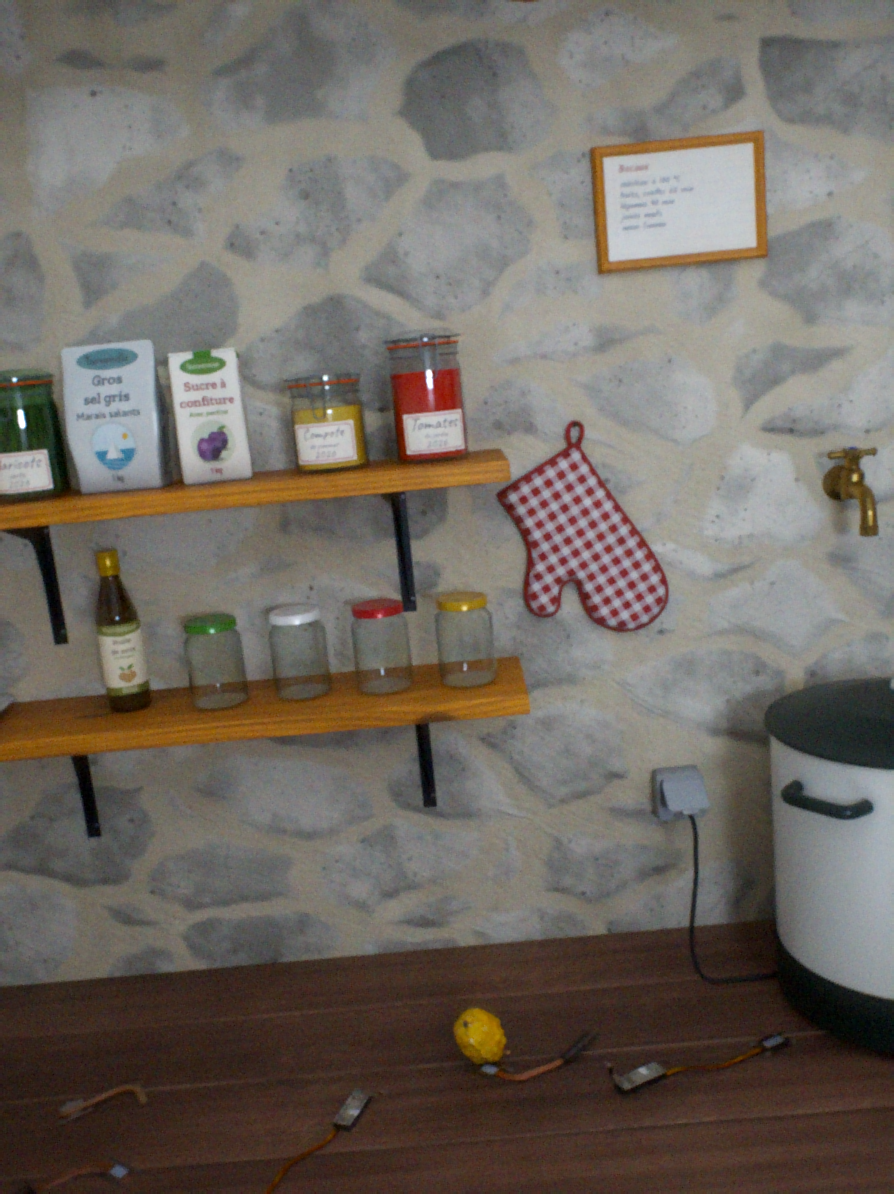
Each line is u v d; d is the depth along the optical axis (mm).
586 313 1599
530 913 1795
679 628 1696
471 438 1636
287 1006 1679
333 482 1442
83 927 1800
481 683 1576
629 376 1617
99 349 1505
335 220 1572
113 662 1582
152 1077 1537
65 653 1704
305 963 1797
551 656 1705
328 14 1516
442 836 1767
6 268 1586
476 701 1503
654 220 1562
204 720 1529
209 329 1604
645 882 1783
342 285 1591
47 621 1694
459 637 1699
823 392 1622
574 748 1736
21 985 1815
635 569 1651
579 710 1723
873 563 1675
